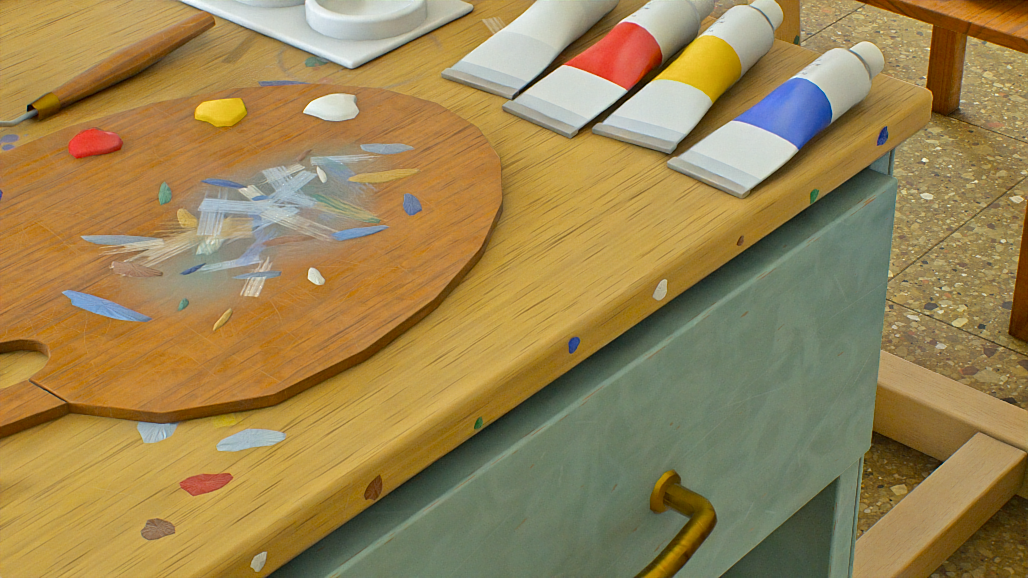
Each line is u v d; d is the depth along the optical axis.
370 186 0.786
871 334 0.885
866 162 0.836
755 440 0.835
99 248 0.749
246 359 0.687
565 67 0.864
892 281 2.158
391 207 0.772
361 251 0.745
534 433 0.704
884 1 2.017
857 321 0.870
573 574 0.758
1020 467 1.786
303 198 0.778
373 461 0.648
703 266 0.763
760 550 1.012
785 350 0.827
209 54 0.897
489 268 0.744
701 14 0.884
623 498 0.767
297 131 0.825
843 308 0.855
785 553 1.001
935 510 1.720
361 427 0.662
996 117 2.471
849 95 0.828
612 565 0.779
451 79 0.873
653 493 0.782
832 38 2.663
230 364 0.684
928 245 2.220
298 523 0.626
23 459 0.649
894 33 2.673
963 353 2.043
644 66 0.855
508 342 0.703
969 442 1.800
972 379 2.004
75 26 0.924
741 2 2.761
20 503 0.630
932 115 2.477
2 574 0.601
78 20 0.929
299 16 0.921
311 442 0.655
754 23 0.861
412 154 0.807
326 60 0.890
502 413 0.693
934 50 2.444
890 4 2.014
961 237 2.233
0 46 0.907
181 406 0.664
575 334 0.711
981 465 1.772
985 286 2.148
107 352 0.691
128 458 0.649
